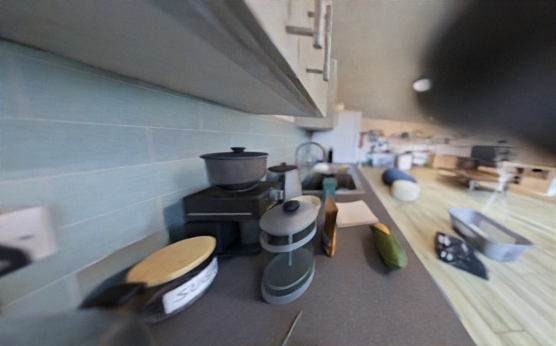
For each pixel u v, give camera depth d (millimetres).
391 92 2099
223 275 266
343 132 1602
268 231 204
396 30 928
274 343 182
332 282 262
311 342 184
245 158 287
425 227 1485
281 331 193
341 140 1614
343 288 253
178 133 305
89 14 109
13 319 99
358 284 261
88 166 198
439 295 248
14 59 149
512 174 3212
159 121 271
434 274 956
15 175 153
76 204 190
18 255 134
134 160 242
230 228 322
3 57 144
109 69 208
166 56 164
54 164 174
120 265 234
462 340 193
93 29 125
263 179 669
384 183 2972
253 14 102
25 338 91
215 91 292
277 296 222
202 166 364
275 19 130
